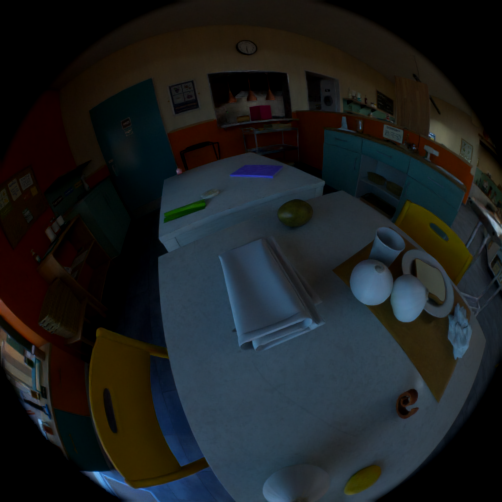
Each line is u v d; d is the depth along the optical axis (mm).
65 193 1035
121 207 1961
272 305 226
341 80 1694
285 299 222
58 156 766
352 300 273
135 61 610
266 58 1250
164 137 1727
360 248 353
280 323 195
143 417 226
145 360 360
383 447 73
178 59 910
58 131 574
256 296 247
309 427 146
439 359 130
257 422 164
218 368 230
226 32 686
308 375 204
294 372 211
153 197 2252
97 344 236
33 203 491
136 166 1806
